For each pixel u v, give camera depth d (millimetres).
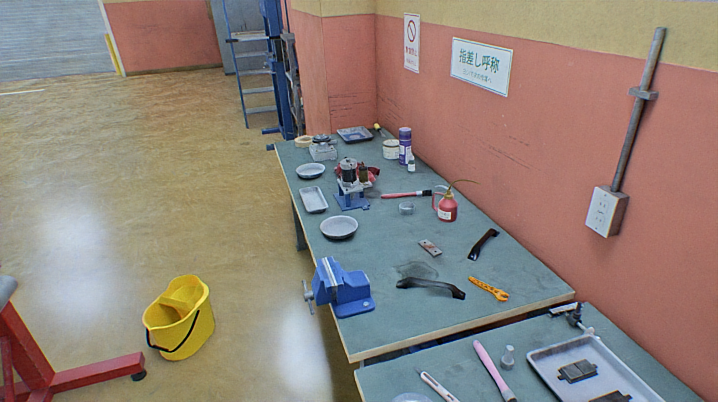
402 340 1143
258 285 2612
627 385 981
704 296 909
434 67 1934
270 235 3125
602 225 1100
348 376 1980
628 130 989
